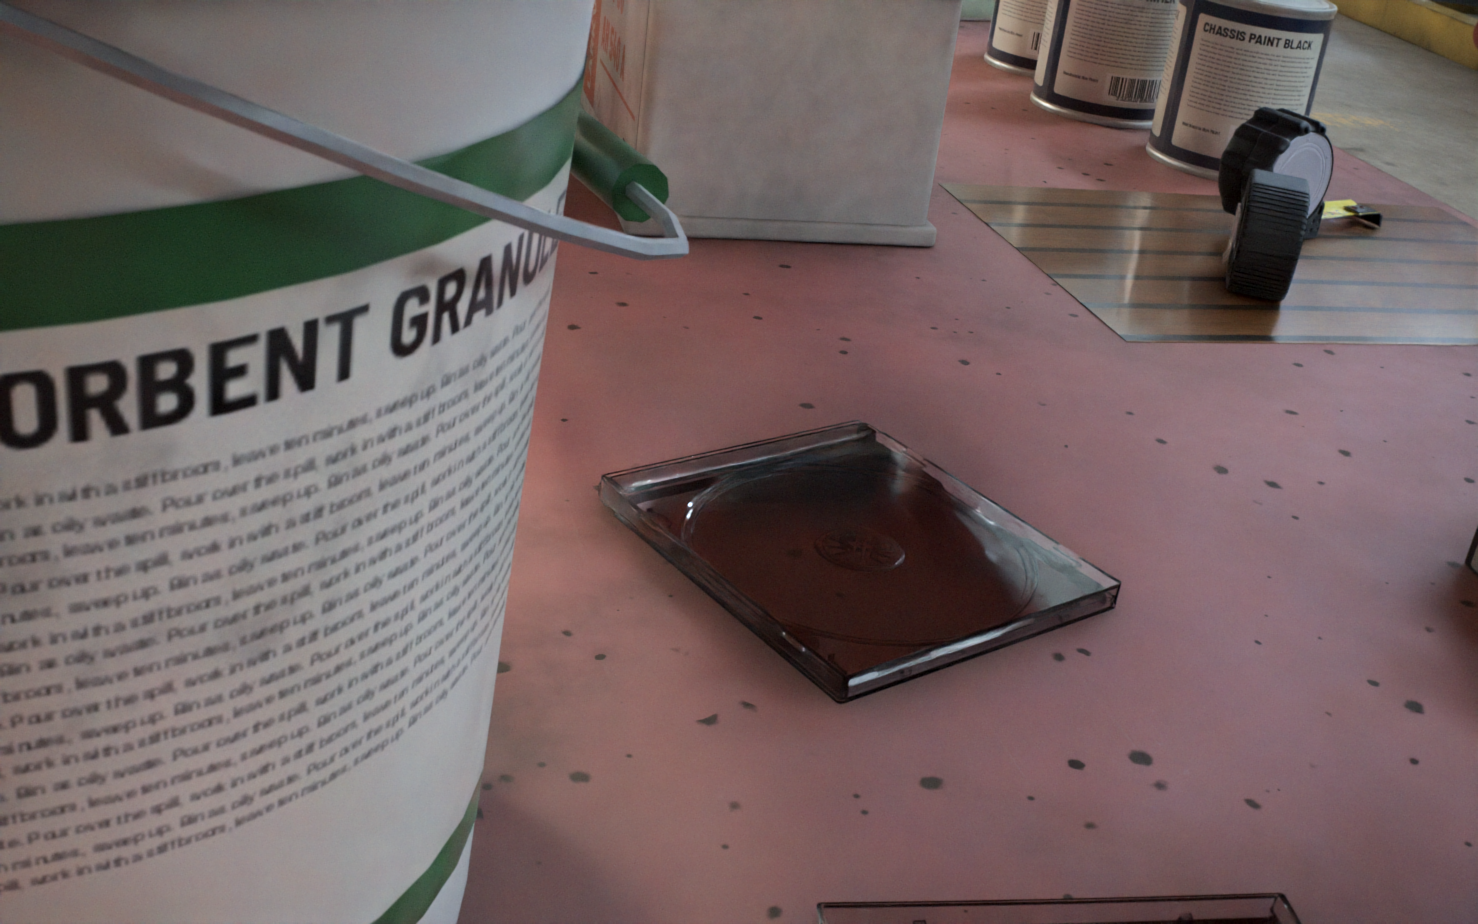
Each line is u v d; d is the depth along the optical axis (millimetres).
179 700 244
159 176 200
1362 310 878
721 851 412
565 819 416
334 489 247
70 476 213
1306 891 423
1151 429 692
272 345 225
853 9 811
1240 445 688
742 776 442
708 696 474
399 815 306
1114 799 451
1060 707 490
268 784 267
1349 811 457
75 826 244
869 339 748
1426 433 727
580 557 538
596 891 393
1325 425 721
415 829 315
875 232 870
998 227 931
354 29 211
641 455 612
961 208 959
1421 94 2633
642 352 702
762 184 846
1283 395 748
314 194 218
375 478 255
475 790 355
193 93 180
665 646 496
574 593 517
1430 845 446
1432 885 430
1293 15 1044
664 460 610
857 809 434
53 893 249
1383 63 2866
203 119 200
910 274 838
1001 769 458
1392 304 895
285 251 219
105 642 230
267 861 276
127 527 223
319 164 217
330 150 194
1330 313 866
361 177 223
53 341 202
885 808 436
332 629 262
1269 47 1053
